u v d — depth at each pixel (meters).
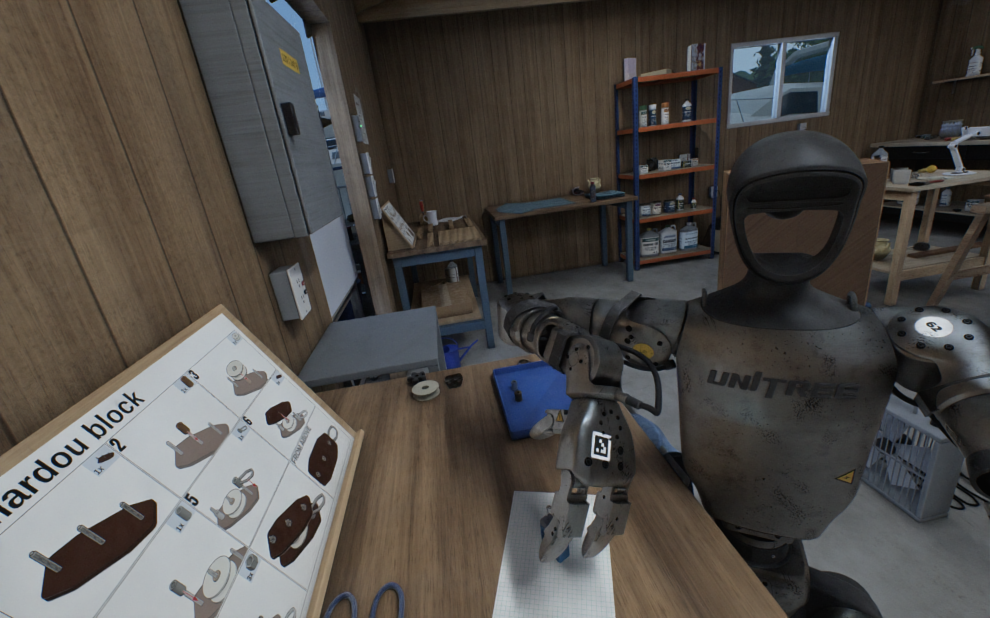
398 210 4.053
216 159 0.774
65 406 0.410
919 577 1.229
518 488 0.599
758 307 0.471
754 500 0.513
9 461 0.319
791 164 0.383
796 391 0.443
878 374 0.422
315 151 1.002
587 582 0.460
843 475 0.464
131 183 0.548
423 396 0.850
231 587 0.401
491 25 3.784
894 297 2.840
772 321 0.458
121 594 0.327
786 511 0.502
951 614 1.133
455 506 0.582
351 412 0.839
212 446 0.479
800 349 0.442
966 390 0.373
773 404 0.454
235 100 0.786
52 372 0.402
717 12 4.016
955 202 4.303
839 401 0.432
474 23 3.761
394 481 0.642
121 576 0.334
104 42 0.540
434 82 3.860
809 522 0.500
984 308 2.668
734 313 0.481
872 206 2.359
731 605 0.421
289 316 0.949
